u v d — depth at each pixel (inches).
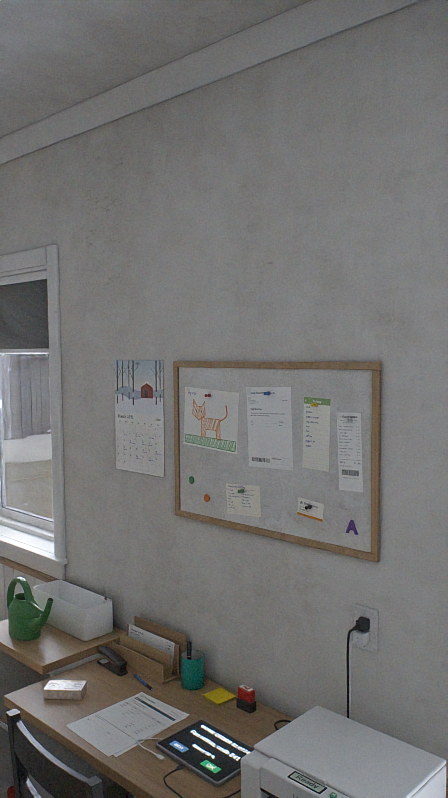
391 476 69.10
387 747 64.06
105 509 102.92
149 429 94.56
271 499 79.86
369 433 70.24
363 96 68.77
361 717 73.30
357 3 67.33
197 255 86.32
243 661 84.91
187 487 89.69
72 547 109.66
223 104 81.81
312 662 77.45
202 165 84.80
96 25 74.46
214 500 86.37
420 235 65.42
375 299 69.18
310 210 74.02
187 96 85.90
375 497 69.83
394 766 61.12
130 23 74.07
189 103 85.73
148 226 92.43
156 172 90.70
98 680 89.23
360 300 70.39
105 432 101.80
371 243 69.12
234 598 85.35
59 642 97.32
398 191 66.73
